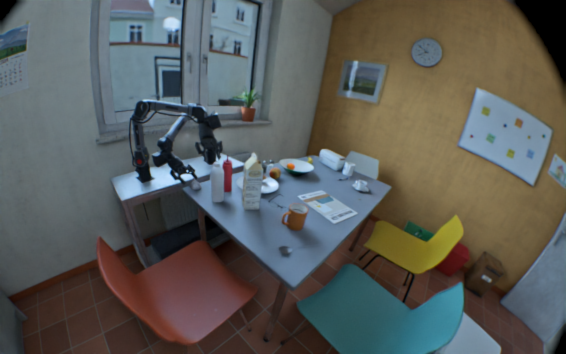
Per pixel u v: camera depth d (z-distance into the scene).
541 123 0.686
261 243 0.723
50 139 0.749
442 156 1.548
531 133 0.808
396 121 1.767
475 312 1.177
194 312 0.727
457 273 1.605
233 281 0.879
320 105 2.325
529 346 0.665
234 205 0.925
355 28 1.644
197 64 1.272
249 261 1.570
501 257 1.274
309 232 0.812
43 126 0.689
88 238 1.157
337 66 1.978
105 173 1.085
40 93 0.598
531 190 0.936
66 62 0.626
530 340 0.712
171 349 0.918
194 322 0.686
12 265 0.737
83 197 1.033
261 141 1.990
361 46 1.696
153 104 0.792
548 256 0.751
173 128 0.952
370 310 0.810
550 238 0.792
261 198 1.011
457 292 0.530
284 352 0.993
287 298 1.313
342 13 1.648
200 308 0.746
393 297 0.849
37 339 0.664
